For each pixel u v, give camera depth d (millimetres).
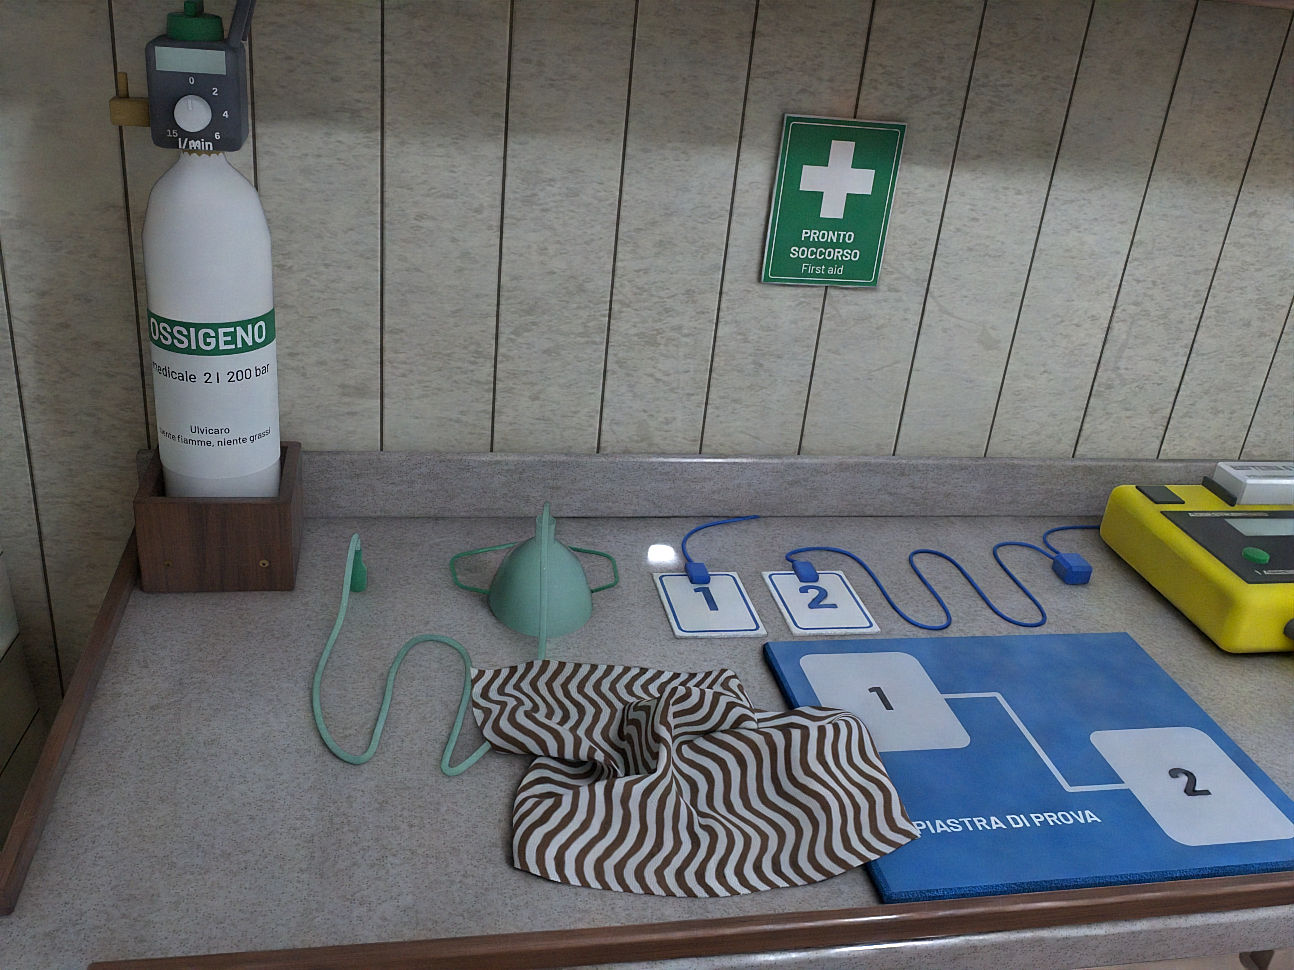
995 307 1232
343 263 1086
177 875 740
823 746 851
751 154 1112
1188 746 944
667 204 1118
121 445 1123
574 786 849
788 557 1182
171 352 958
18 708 1184
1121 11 1116
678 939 709
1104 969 832
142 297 1066
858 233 1159
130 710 881
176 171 922
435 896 745
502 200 1088
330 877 751
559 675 966
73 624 1197
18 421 1094
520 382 1171
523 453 1197
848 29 1077
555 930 702
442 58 1023
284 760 847
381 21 1001
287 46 996
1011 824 839
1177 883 788
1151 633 1129
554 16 1025
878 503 1292
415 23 1007
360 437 1165
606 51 1046
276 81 1007
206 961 656
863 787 846
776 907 764
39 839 750
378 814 807
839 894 780
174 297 936
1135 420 1328
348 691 928
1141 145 1181
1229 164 1208
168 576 1022
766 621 1082
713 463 1231
